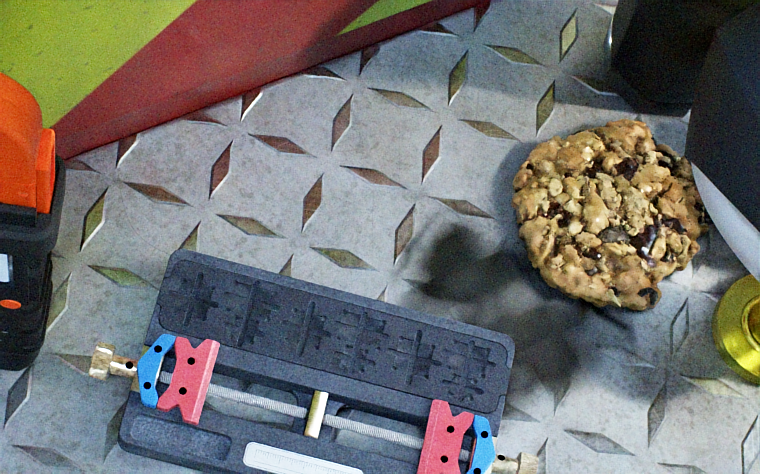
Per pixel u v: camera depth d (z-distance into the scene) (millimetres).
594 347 784
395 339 756
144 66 741
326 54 819
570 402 771
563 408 770
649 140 815
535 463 741
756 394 786
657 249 792
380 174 802
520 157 816
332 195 794
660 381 782
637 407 775
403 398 746
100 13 684
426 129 815
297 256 779
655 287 792
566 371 776
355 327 757
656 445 769
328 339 751
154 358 731
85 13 678
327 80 817
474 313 780
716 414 780
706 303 801
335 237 786
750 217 420
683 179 810
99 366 728
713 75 433
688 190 807
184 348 734
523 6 849
